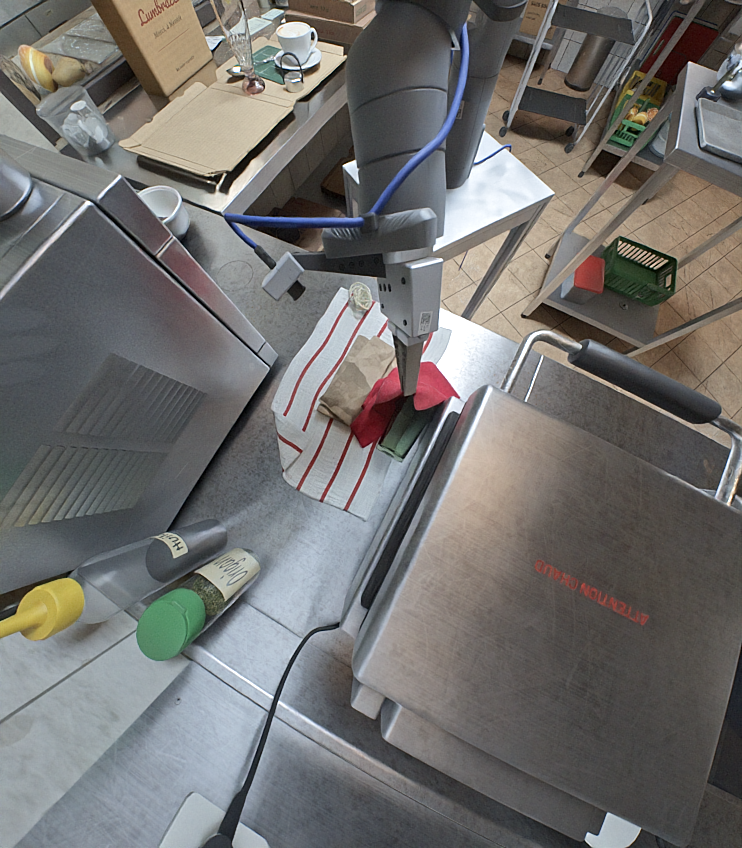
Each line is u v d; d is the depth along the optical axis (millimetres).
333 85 630
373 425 401
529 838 212
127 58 567
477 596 166
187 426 304
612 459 187
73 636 211
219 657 254
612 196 1711
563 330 1448
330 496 381
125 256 169
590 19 1290
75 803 128
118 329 187
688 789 136
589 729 146
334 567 361
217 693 232
